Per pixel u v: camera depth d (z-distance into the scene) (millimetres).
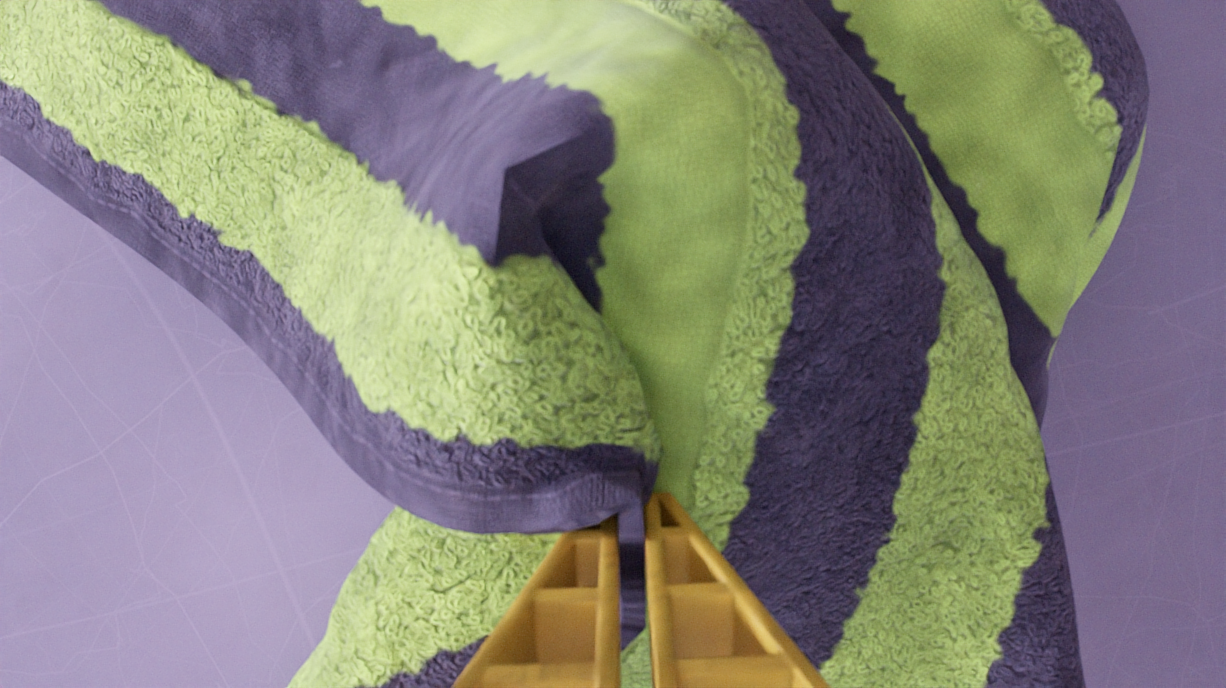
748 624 102
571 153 105
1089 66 142
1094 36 143
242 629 192
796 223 119
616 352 119
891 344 133
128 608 193
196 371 186
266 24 152
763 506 135
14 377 188
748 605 103
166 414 187
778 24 123
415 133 141
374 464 128
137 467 189
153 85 157
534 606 106
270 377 186
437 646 134
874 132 127
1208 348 179
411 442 120
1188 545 183
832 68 126
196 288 168
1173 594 184
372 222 139
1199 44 172
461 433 116
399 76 148
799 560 142
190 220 164
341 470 187
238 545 190
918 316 134
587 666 93
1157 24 172
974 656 151
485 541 131
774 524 137
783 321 123
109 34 156
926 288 134
